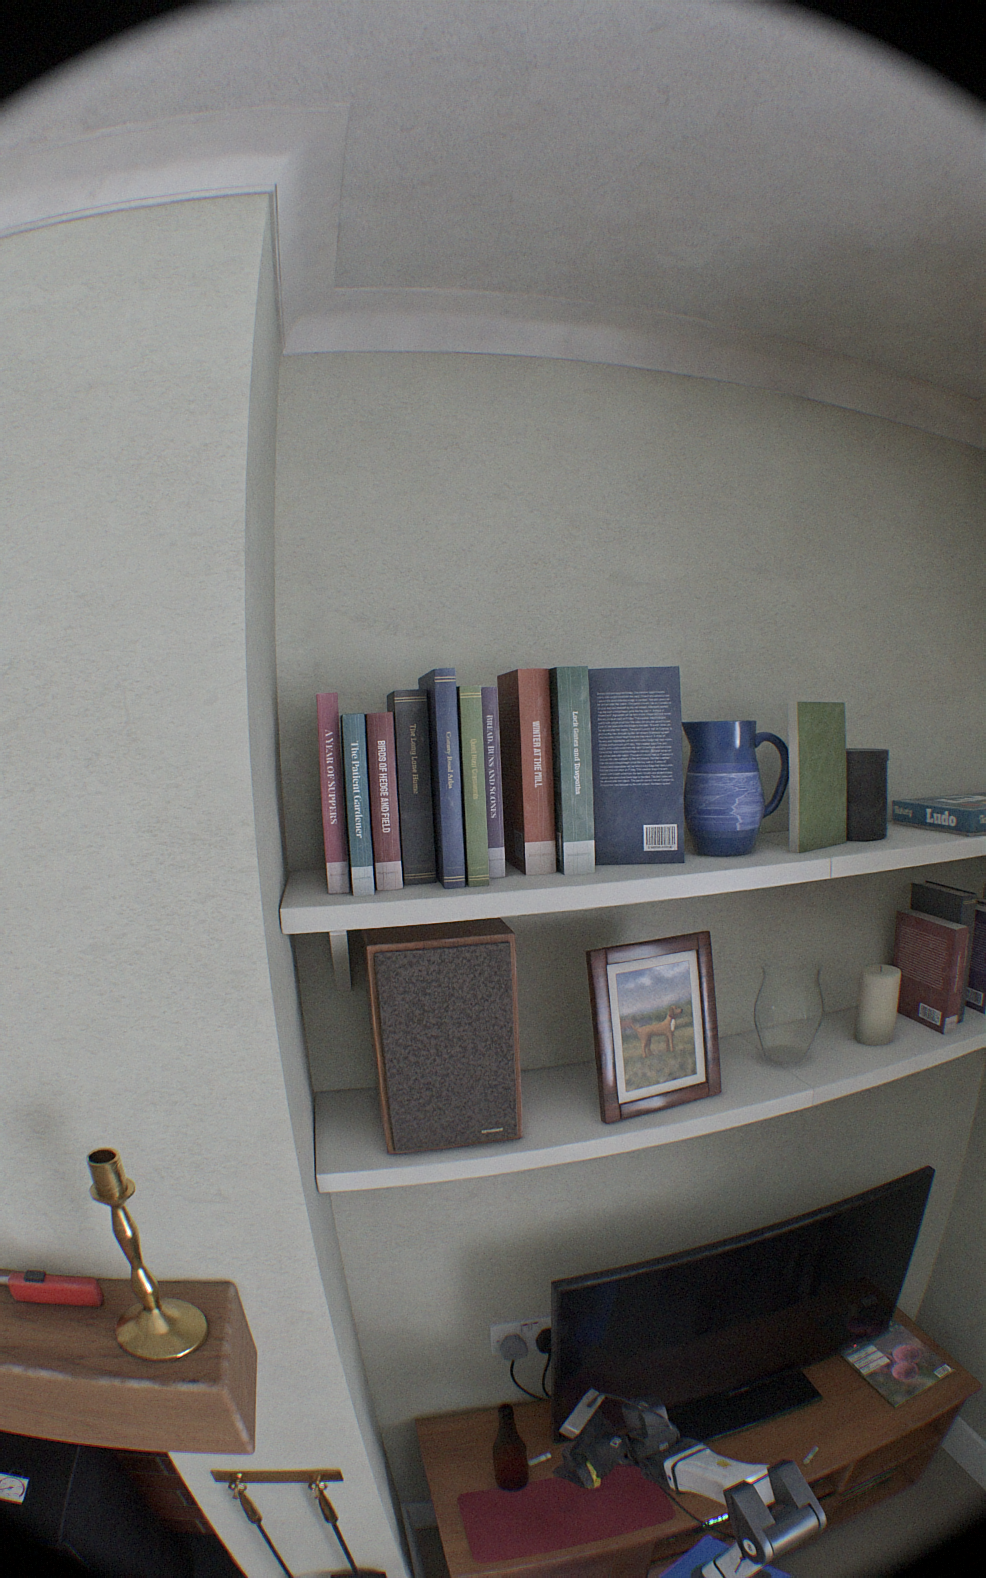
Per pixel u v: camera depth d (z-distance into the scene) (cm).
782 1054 109.4
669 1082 97.4
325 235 73.3
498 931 89.1
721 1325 104.7
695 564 110.7
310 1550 72.3
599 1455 83.8
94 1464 81.0
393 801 87.1
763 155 56.4
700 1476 65.9
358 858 84.8
